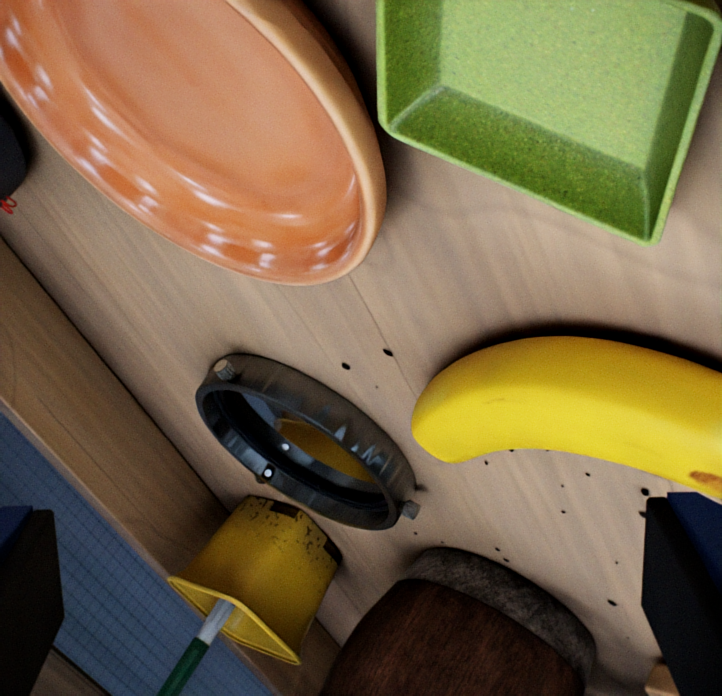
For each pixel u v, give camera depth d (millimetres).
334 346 538
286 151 413
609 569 571
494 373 424
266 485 743
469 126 347
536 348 416
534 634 619
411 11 320
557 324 428
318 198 428
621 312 402
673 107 301
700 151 324
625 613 603
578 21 302
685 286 373
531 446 424
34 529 113
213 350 616
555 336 418
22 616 106
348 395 572
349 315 507
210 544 754
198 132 433
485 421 431
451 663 601
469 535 631
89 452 721
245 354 596
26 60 438
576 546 570
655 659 630
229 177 450
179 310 598
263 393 574
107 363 720
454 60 338
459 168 386
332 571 761
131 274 595
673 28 288
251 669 899
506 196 385
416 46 332
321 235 433
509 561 630
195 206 467
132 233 556
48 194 571
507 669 603
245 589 712
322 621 933
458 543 648
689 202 342
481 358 440
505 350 429
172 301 594
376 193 373
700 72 274
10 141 515
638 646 628
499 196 387
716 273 360
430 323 476
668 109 305
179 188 467
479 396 428
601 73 312
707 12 260
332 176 413
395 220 430
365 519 647
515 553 617
